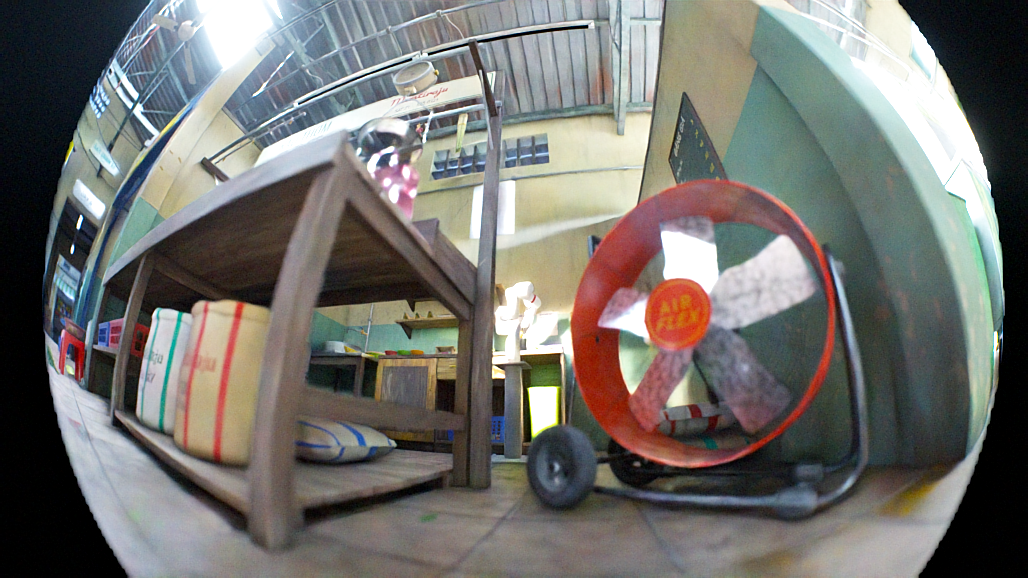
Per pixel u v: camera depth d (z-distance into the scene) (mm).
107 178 2581
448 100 1759
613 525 543
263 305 1531
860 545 179
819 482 499
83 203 1944
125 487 196
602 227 3321
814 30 494
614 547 425
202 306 533
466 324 1204
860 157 434
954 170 361
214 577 158
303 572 256
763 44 646
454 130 4167
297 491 437
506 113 4095
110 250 2063
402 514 602
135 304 618
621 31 2493
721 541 361
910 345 347
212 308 535
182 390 466
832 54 442
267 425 339
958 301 209
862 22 1720
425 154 4277
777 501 380
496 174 1462
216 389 491
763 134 876
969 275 200
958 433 160
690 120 1467
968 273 202
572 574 339
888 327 447
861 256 530
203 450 434
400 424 675
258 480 312
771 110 789
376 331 3343
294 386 391
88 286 1615
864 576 118
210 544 221
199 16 1130
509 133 4125
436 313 3289
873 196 423
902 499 208
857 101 383
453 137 4308
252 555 248
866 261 514
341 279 1288
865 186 442
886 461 393
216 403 482
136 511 163
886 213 393
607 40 3174
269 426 338
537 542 472
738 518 449
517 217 3555
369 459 996
